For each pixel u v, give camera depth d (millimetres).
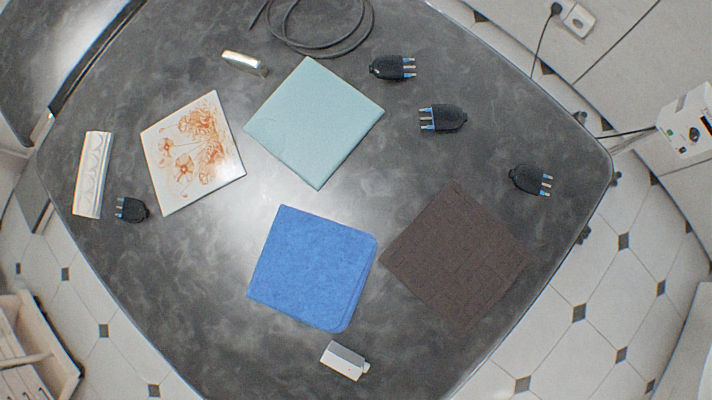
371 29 554
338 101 531
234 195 531
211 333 505
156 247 530
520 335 1132
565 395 1075
